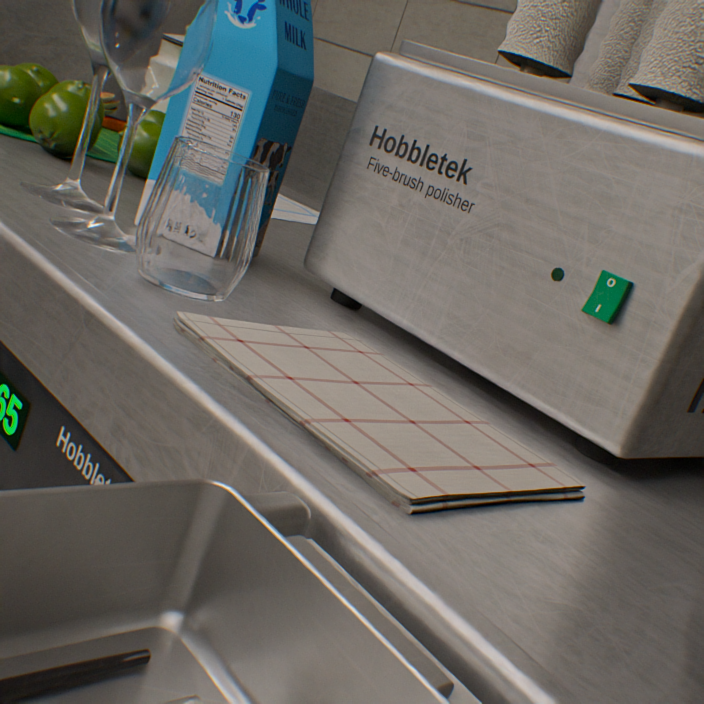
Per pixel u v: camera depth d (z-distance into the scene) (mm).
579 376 549
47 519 217
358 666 207
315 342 568
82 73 1369
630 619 368
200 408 398
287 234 983
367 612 219
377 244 678
